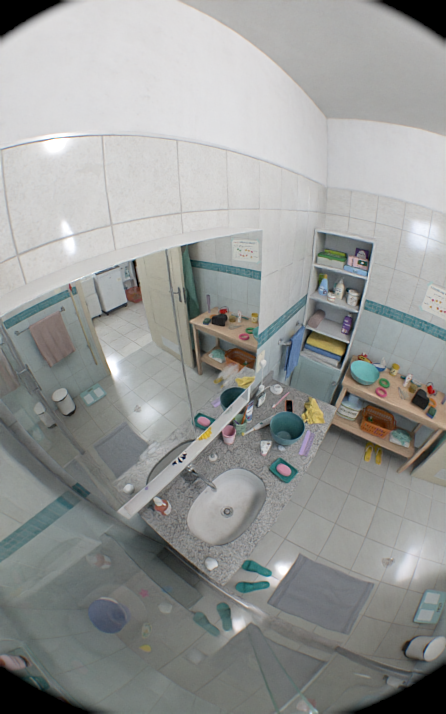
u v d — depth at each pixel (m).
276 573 1.078
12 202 0.221
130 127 0.313
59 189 0.278
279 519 1.432
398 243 1.185
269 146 0.677
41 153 0.213
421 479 1.428
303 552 1.185
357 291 1.446
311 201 1.145
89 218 0.353
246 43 0.305
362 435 1.738
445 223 0.870
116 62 0.178
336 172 1.197
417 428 1.601
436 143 0.595
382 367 1.625
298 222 1.091
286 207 0.933
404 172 0.886
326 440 1.991
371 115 0.718
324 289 1.576
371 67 0.280
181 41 0.209
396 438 1.605
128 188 0.385
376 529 1.197
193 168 0.483
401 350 1.522
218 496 1.042
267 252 0.939
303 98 0.689
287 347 1.472
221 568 0.638
